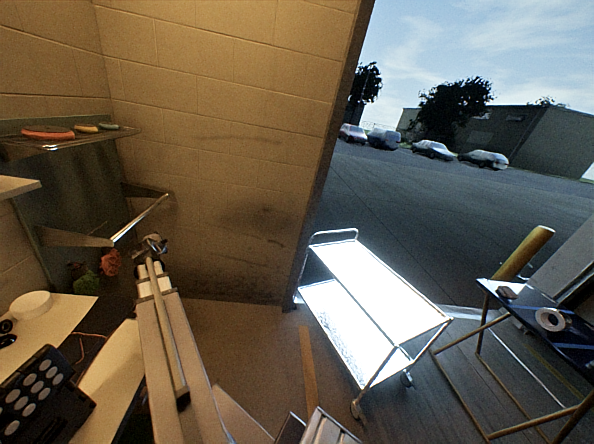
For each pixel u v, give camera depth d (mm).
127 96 1226
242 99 1253
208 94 1235
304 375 1621
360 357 1573
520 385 1855
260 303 2108
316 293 2058
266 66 1180
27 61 799
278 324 1962
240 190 1527
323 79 1220
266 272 1914
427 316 1362
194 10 1060
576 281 2106
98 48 1098
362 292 1450
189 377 388
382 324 1244
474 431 1496
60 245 932
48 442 535
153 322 465
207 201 1560
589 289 2181
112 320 859
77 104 1024
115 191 1342
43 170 892
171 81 1198
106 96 1192
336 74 1210
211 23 1085
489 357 2049
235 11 1066
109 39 1101
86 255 1181
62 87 941
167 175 1457
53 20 869
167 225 1644
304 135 1363
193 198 1544
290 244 1774
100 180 1208
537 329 1272
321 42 1138
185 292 1999
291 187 1530
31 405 454
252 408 1391
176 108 1264
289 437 449
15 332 782
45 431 549
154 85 1205
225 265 1858
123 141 1341
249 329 1869
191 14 1067
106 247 1264
